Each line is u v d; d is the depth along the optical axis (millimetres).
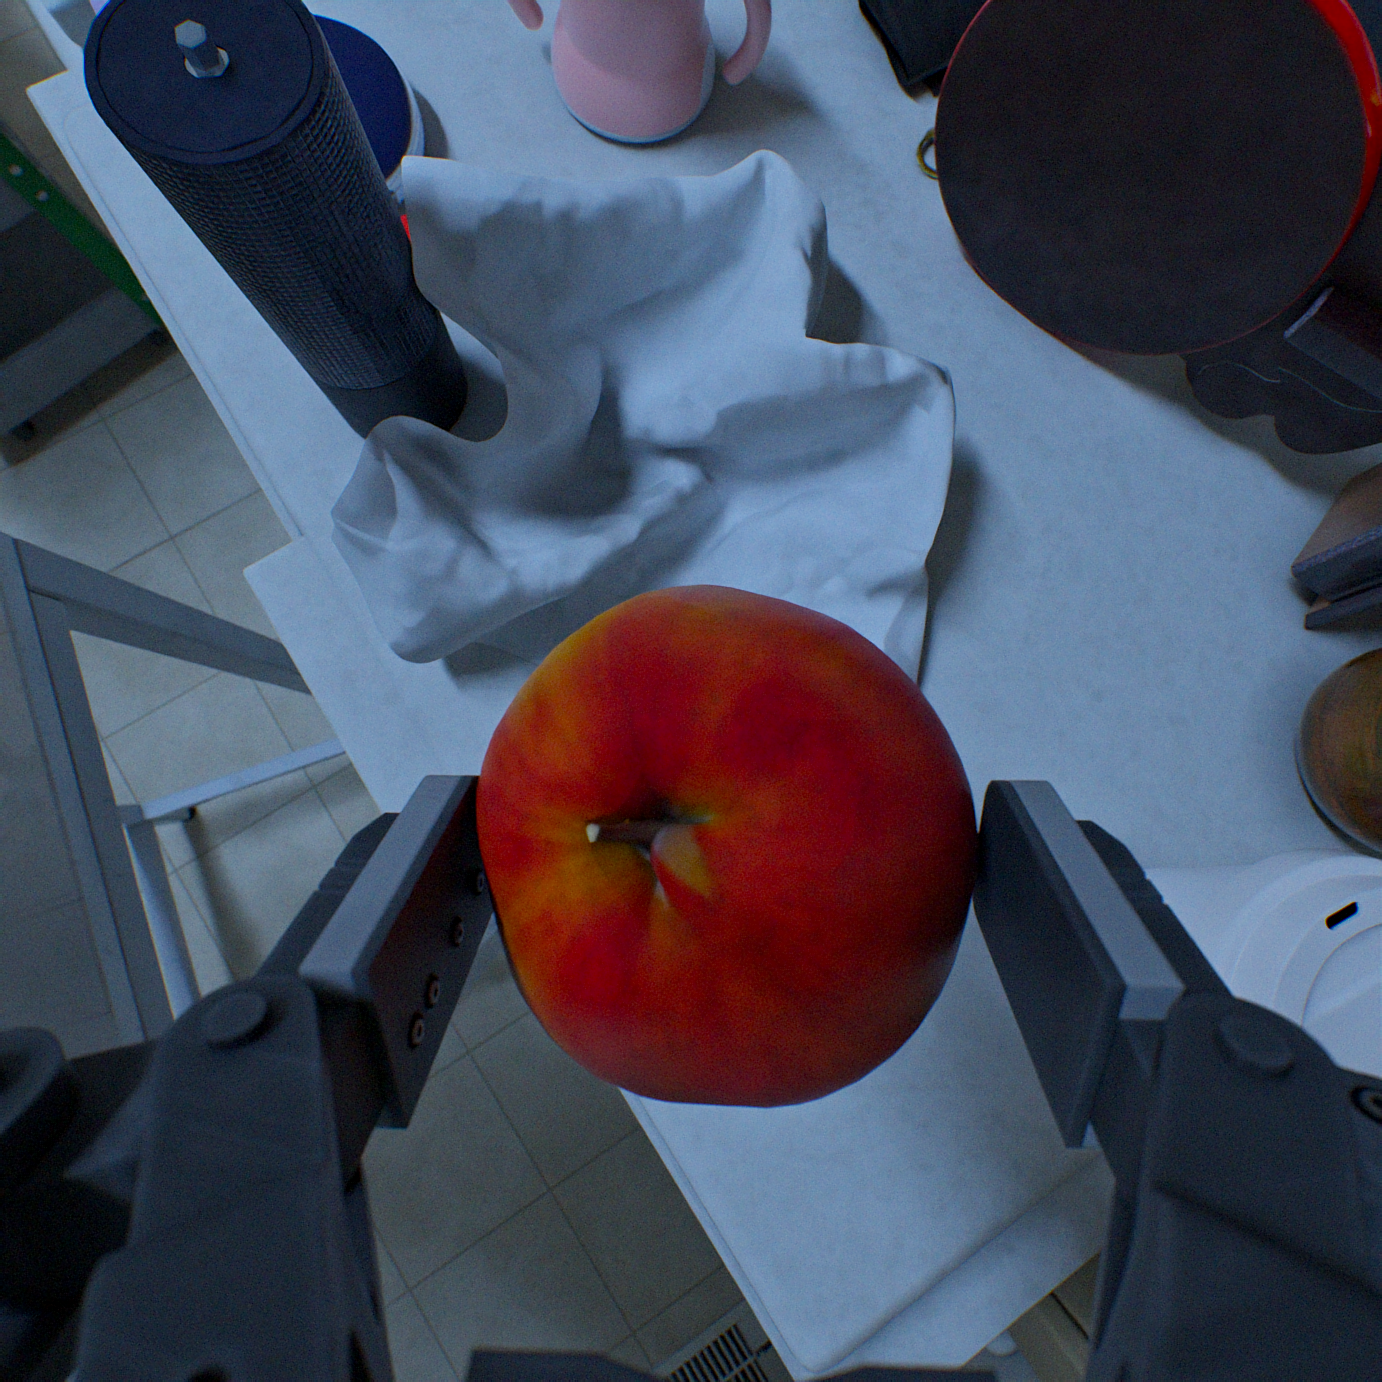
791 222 275
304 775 1199
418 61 345
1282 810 326
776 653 90
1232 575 340
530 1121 1153
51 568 373
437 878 91
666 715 85
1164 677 330
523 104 346
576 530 290
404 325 251
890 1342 309
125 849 358
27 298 1196
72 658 367
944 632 326
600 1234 1138
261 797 1189
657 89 324
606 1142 1157
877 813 84
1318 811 327
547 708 90
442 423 313
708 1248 1146
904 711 95
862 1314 286
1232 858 321
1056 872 85
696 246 290
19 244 1208
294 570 313
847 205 351
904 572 294
